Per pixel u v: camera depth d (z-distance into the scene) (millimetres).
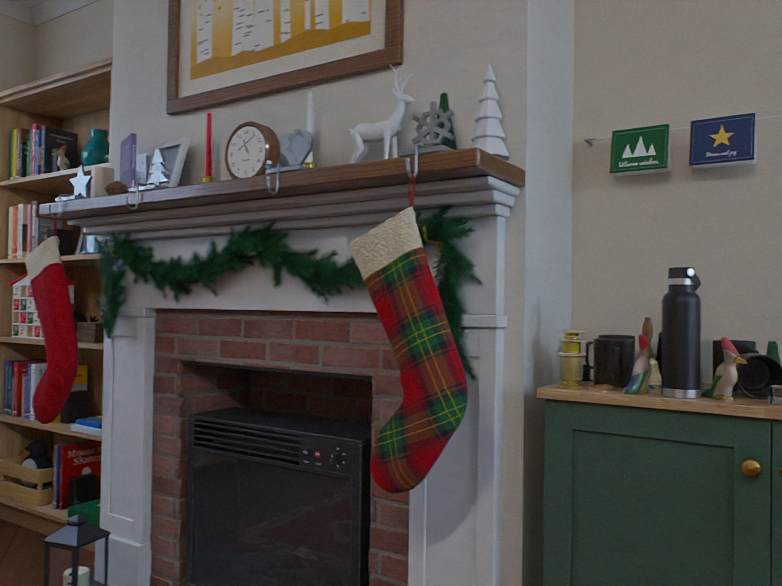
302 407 2282
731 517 1264
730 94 1621
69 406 2756
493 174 1398
